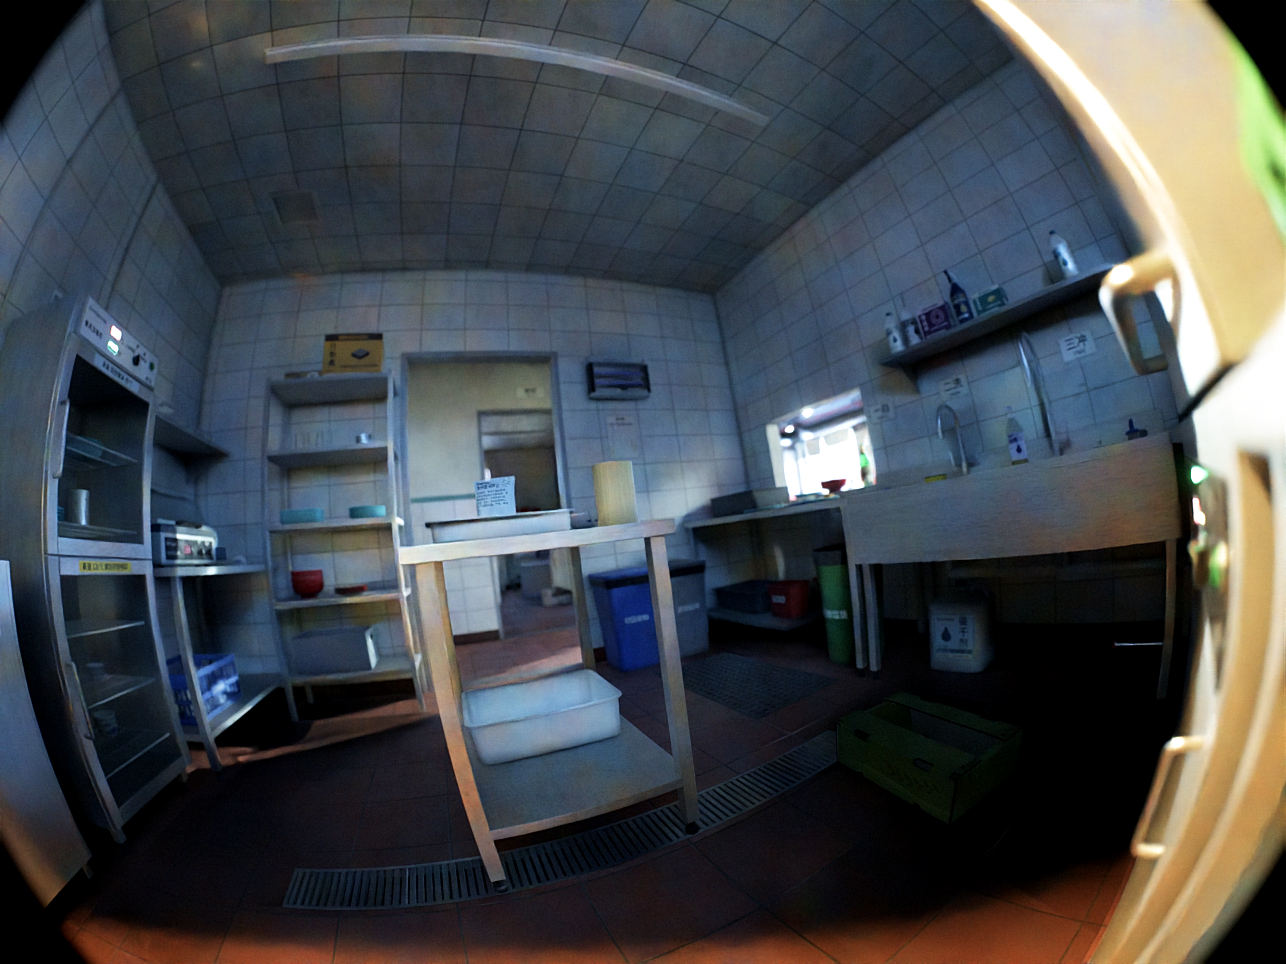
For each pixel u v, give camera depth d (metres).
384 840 0.857
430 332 2.637
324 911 0.503
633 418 3.157
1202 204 0.072
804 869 0.708
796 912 0.577
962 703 1.248
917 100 1.482
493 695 1.392
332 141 1.376
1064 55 0.110
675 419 3.307
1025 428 1.536
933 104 1.481
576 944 0.554
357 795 1.078
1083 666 0.941
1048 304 1.285
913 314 1.870
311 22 0.710
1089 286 1.076
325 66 0.955
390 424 2.132
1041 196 1.199
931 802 0.755
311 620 2.071
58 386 0.417
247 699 1.383
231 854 0.556
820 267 2.569
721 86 1.548
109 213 0.649
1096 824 0.411
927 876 0.553
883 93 1.486
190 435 1.477
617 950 0.536
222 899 0.374
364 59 1.013
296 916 0.448
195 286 1.625
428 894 0.666
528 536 0.877
